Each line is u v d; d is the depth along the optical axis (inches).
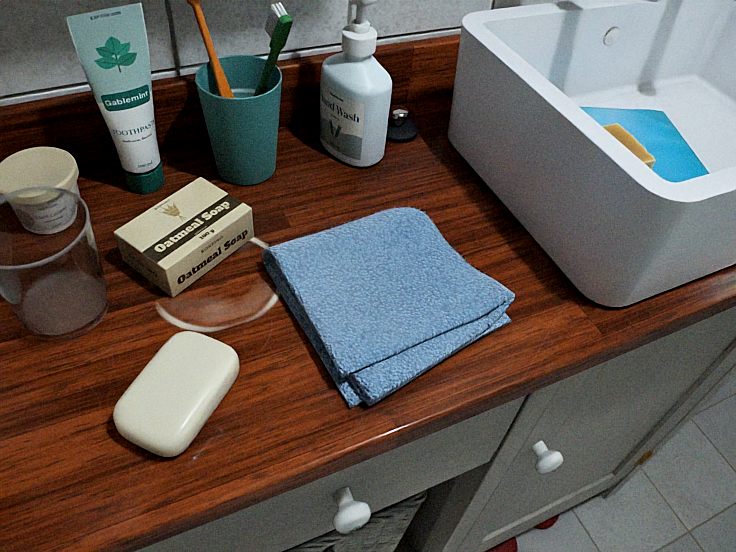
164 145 22.98
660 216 16.02
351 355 16.42
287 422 15.89
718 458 51.06
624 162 16.37
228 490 14.52
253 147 20.72
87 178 21.71
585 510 47.08
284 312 18.34
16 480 14.19
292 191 22.13
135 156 20.09
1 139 20.00
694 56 28.26
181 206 19.12
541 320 18.98
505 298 17.93
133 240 17.95
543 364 17.84
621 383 26.40
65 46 19.39
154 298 18.28
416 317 17.53
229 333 17.65
